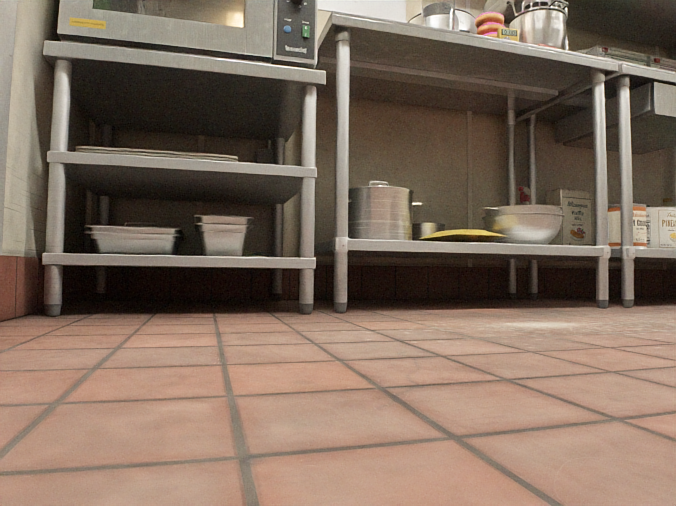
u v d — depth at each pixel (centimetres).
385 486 27.2
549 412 41.8
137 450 31.9
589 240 215.6
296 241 198.6
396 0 214.9
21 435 33.9
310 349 75.0
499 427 37.8
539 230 164.8
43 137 127.8
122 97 146.1
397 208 155.1
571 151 238.0
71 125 154.2
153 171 128.2
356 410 42.3
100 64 121.9
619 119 172.4
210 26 130.1
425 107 216.9
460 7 224.1
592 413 41.4
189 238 187.3
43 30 123.7
